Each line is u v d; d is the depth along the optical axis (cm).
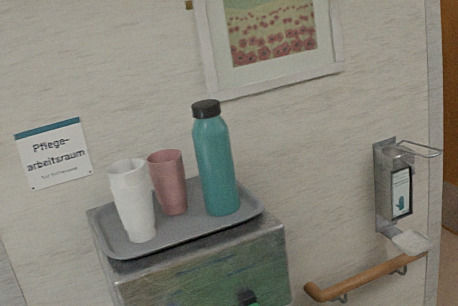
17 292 124.7
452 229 330.0
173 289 99.7
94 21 114.2
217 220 110.1
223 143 106.0
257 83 133.6
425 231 180.1
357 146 155.4
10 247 121.1
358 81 148.5
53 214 123.4
